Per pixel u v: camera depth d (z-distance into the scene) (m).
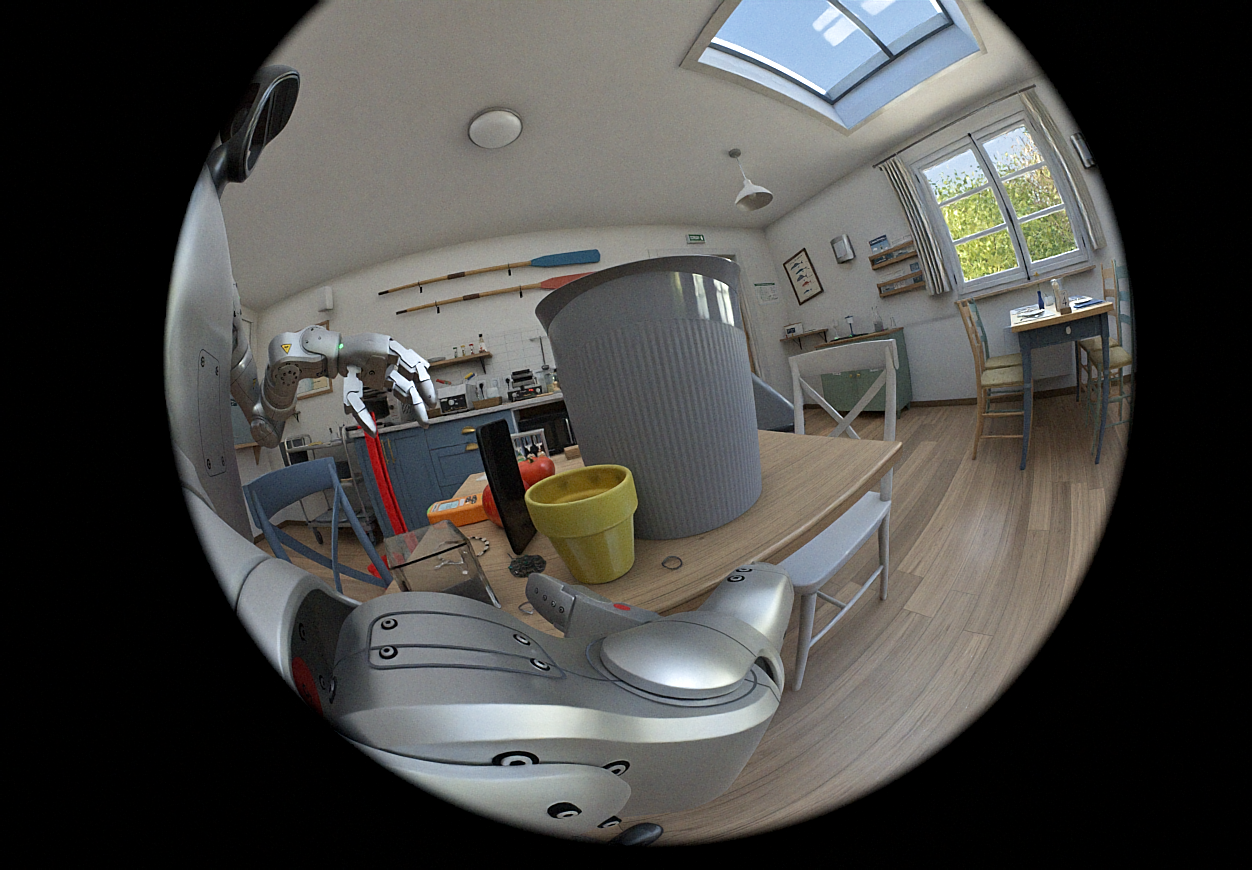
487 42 0.683
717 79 1.232
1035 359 0.919
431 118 0.980
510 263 2.566
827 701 0.305
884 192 2.050
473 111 1.078
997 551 0.382
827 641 0.530
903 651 0.330
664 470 0.290
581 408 0.322
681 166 2.142
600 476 0.308
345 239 1.481
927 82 0.809
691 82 1.252
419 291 2.221
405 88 0.696
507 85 0.998
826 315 3.129
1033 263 0.832
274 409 0.160
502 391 2.427
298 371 0.184
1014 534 0.365
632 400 0.290
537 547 0.311
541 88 1.099
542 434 0.718
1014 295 1.088
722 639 0.055
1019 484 0.542
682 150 1.930
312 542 1.079
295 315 1.585
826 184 2.586
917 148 1.528
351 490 1.716
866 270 2.514
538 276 2.652
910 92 0.990
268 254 0.889
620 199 2.493
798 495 0.314
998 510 0.543
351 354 0.243
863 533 0.502
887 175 1.853
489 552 0.298
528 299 2.599
